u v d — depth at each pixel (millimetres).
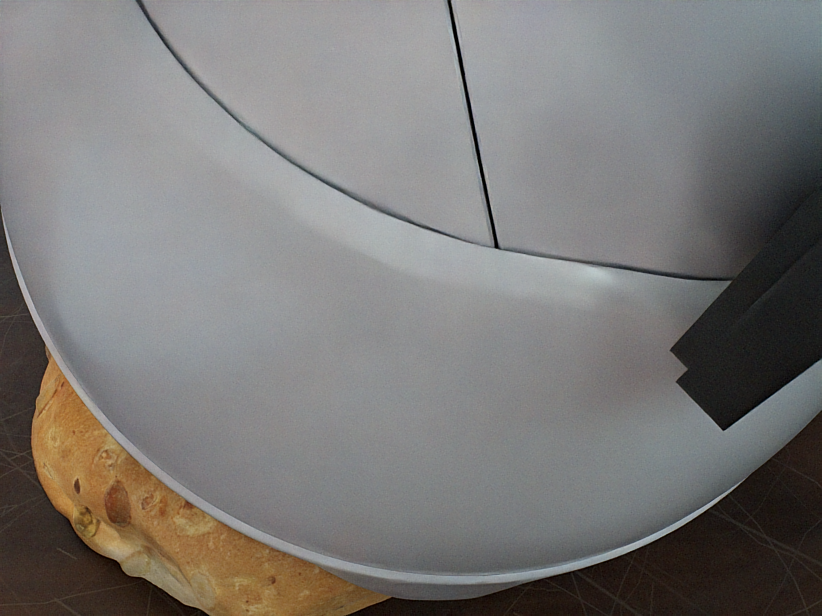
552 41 73
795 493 205
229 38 81
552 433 95
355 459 101
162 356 102
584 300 83
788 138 81
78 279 105
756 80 77
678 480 109
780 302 64
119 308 102
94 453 187
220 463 113
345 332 88
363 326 87
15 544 207
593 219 81
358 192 83
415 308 84
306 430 100
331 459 102
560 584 197
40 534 208
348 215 82
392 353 88
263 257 86
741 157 80
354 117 79
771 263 64
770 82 77
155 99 84
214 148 83
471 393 90
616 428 96
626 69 74
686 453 103
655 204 81
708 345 76
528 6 73
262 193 82
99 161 92
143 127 86
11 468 217
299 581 178
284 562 177
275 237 84
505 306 83
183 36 84
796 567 197
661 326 86
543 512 108
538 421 93
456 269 82
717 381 76
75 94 91
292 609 180
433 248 82
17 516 210
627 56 74
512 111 76
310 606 180
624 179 79
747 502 205
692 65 75
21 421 223
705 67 75
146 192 89
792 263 63
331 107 79
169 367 103
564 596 196
